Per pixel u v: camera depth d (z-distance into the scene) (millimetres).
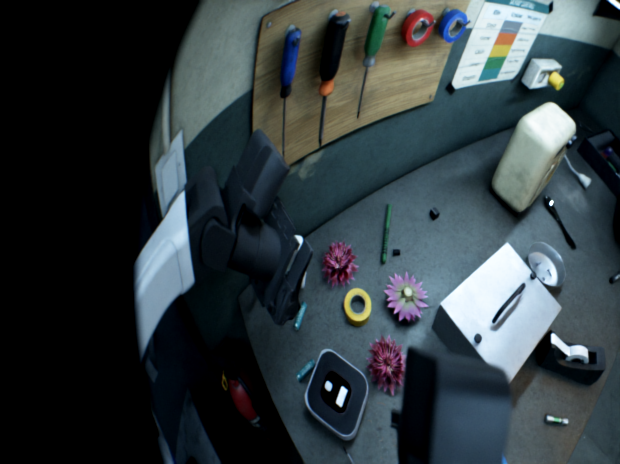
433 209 740
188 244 86
